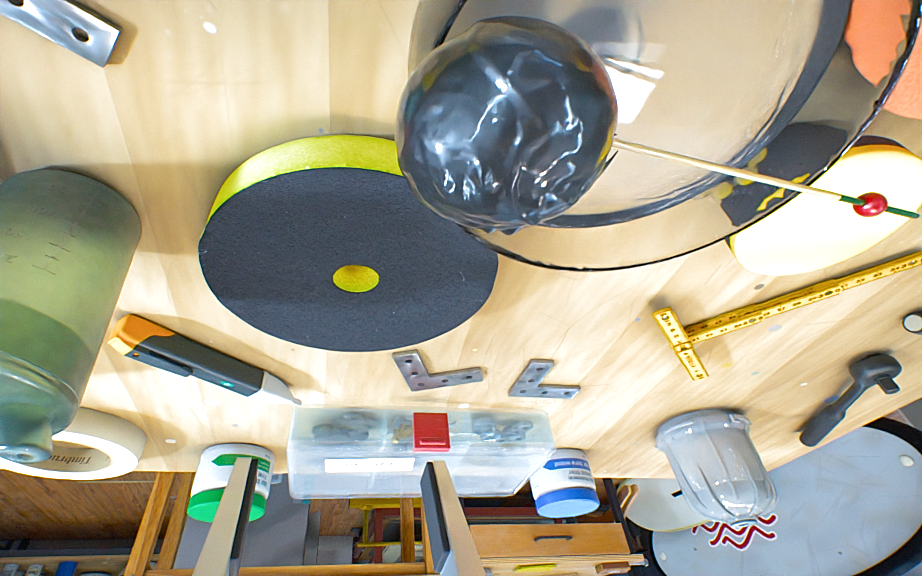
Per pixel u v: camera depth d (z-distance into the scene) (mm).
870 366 425
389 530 3006
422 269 263
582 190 82
